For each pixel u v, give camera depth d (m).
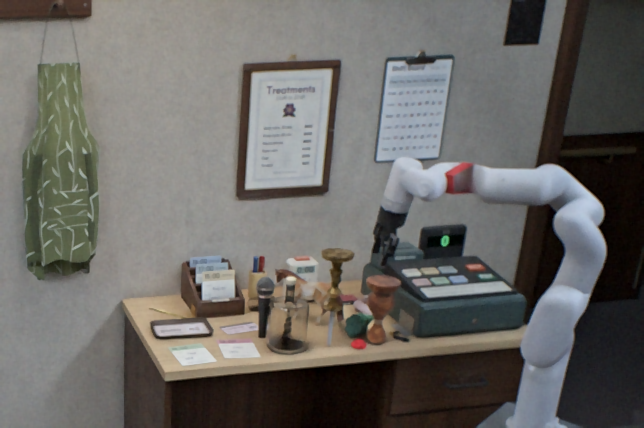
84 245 2.786
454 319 2.647
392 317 2.791
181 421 3.153
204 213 2.898
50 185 2.677
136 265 2.926
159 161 2.804
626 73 4.436
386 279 2.575
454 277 2.738
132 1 2.604
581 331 4.598
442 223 3.069
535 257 3.364
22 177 2.689
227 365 2.519
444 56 2.834
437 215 3.053
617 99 4.483
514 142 2.999
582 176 4.612
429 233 2.891
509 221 3.113
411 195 2.464
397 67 2.820
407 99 2.867
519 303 2.666
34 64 2.623
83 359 3.024
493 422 2.497
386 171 2.956
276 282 2.770
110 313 2.976
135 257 2.915
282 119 2.810
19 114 2.671
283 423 3.234
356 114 2.861
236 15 2.672
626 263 4.870
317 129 2.844
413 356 2.616
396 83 2.839
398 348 2.605
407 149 2.934
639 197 4.723
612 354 4.357
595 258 2.191
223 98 2.763
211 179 2.858
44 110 2.618
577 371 4.201
